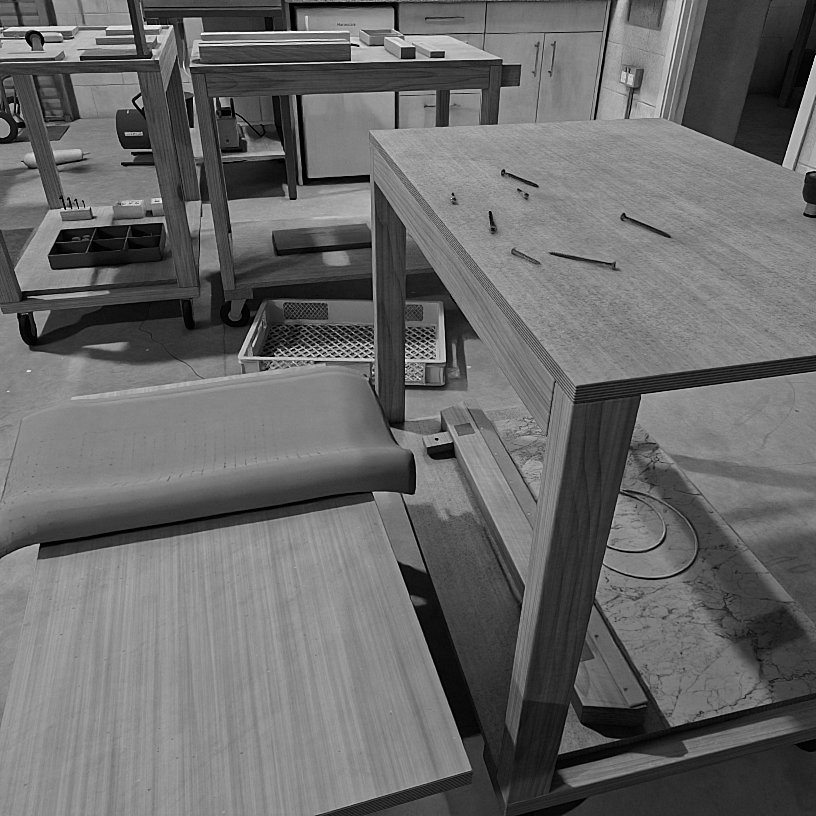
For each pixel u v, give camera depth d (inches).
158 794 25.42
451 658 50.83
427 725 27.76
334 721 27.86
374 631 31.49
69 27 97.35
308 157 143.51
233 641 30.97
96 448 41.48
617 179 40.54
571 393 22.13
